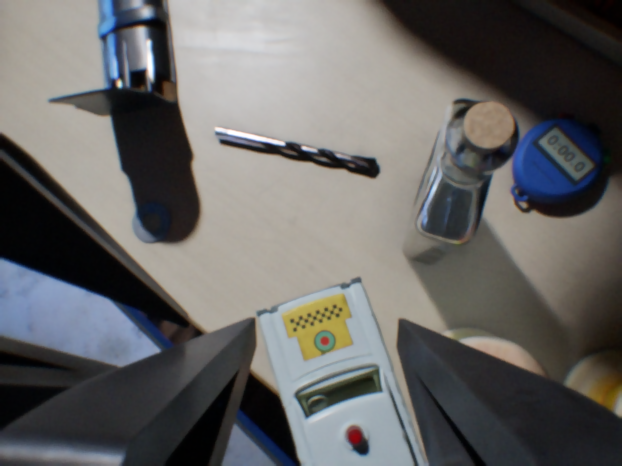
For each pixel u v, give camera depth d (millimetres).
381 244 391
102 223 420
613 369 351
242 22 426
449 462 107
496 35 399
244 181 410
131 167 423
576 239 374
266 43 421
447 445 110
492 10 402
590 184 361
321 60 414
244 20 426
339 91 409
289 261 397
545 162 366
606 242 371
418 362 122
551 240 376
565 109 386
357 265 391
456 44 402
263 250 401
